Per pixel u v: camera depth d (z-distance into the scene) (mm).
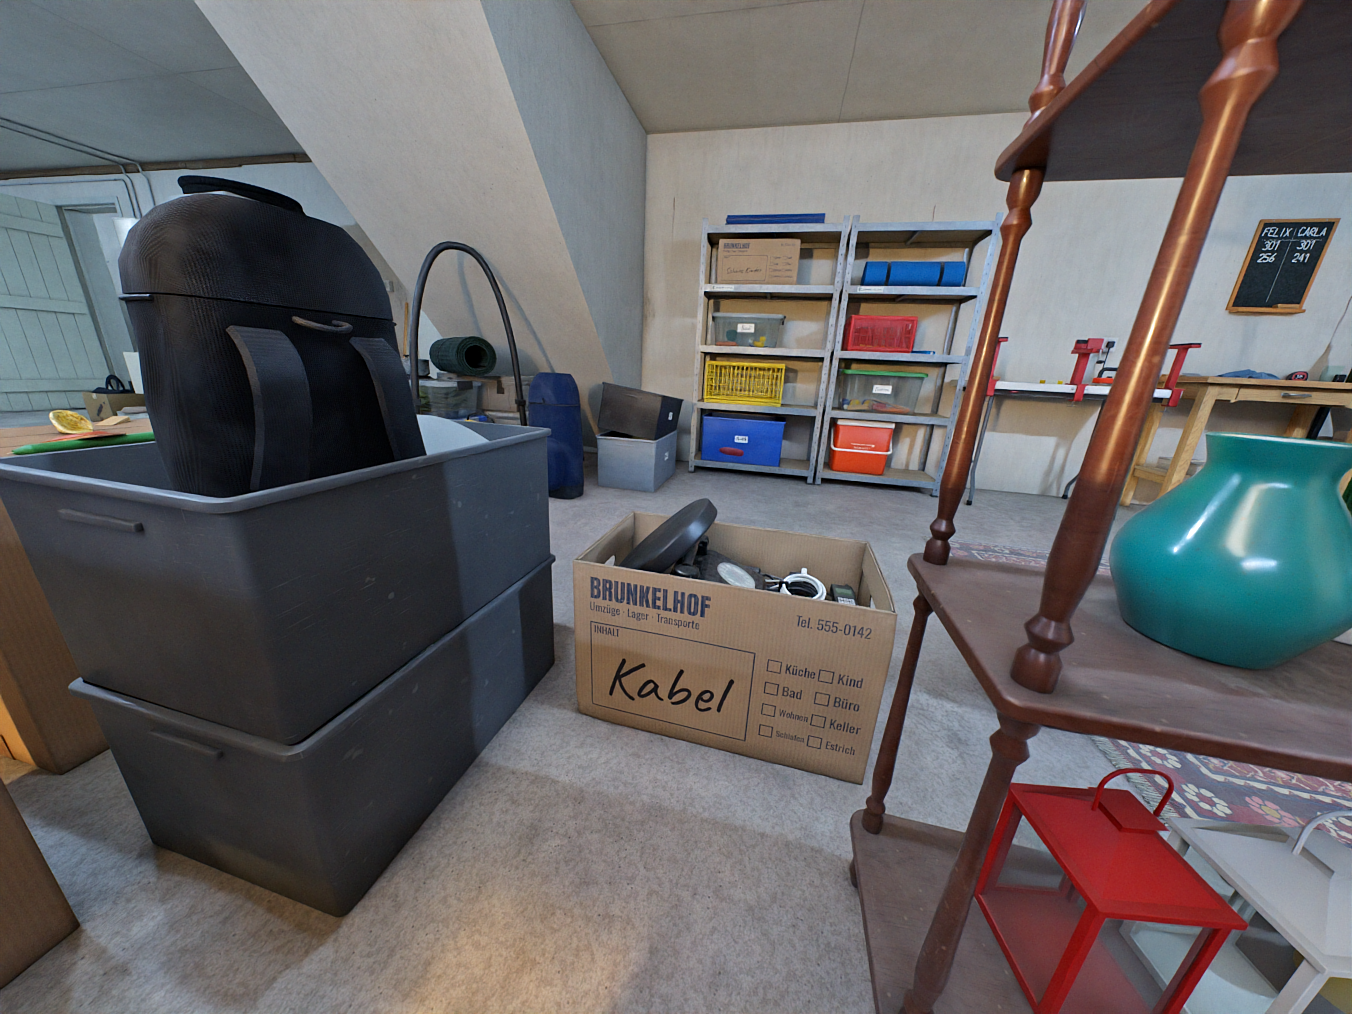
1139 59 255
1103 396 2485
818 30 2072
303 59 1736
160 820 641
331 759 547
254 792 552
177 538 445
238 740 510
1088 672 323
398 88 1749
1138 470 2859
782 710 827
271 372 502
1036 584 462
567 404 2318
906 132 2758
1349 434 2396
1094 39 2041
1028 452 3100
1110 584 471
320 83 1798
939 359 2707
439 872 656
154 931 574
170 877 633
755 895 648
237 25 1687
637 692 901
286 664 485
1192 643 342
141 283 457
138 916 588
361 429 636
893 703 570
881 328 3024
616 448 2682
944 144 2733
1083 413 2962
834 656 769
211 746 546
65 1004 507
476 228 2217
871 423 2945
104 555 487
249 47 1743
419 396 2388
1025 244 2781
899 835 623
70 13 2212
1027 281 2831
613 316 2866
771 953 584
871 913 530
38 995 513
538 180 1938
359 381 622
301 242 536
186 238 455
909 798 810
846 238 2638
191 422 489
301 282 542
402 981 540
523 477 881
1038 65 2224
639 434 2623
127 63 2588
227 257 479
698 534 851
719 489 2850
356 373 617
